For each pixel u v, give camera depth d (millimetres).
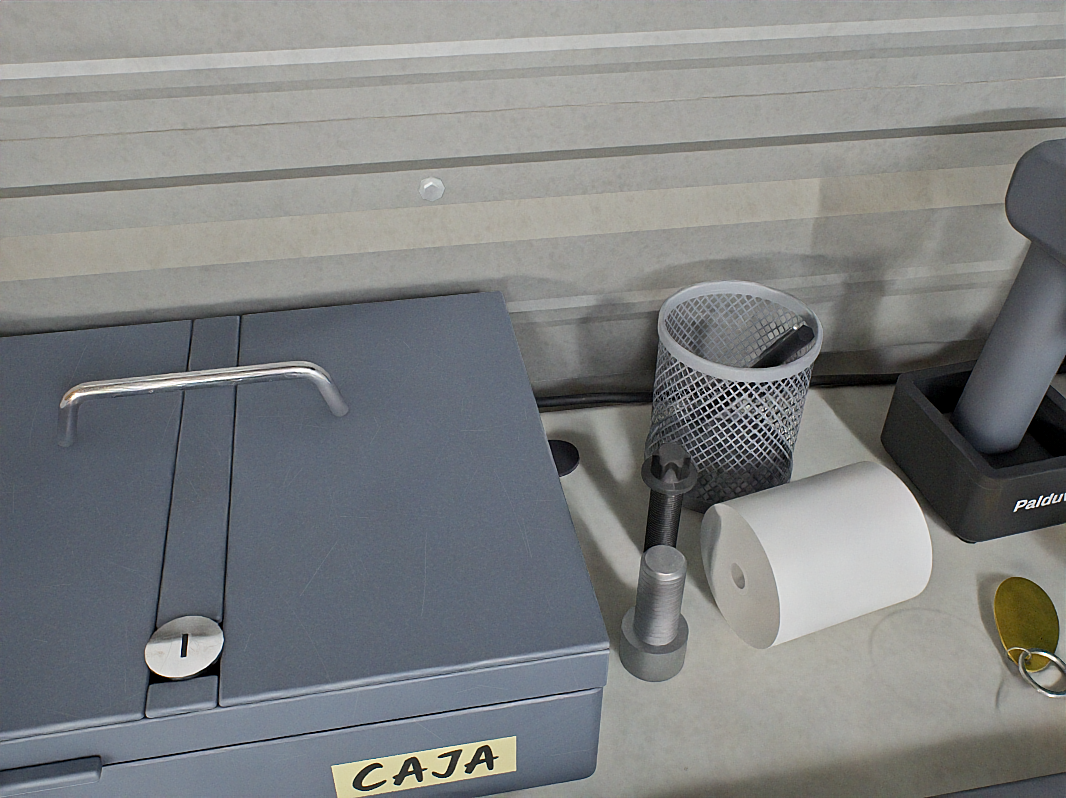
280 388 478
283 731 360
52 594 379
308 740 366
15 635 365
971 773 424
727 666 465
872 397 622
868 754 431
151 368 490
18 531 404
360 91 497
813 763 427
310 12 470
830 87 539
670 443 479
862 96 544
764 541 436
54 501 418
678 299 533
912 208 596
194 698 345
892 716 445
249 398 472
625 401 612
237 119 494
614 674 461
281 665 356
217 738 355
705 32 508
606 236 572
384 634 367
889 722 443
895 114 554
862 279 620
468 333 515
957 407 547
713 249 590
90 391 430
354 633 367
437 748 384
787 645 475
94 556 395
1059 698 453
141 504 417
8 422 457
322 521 411
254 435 452
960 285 636
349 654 359
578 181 569
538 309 593
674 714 445
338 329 517
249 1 462
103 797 364
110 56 466
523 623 371
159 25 461
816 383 627
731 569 468
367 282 564
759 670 464
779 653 471
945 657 470
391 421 460
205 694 346
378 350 503
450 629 369
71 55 463
